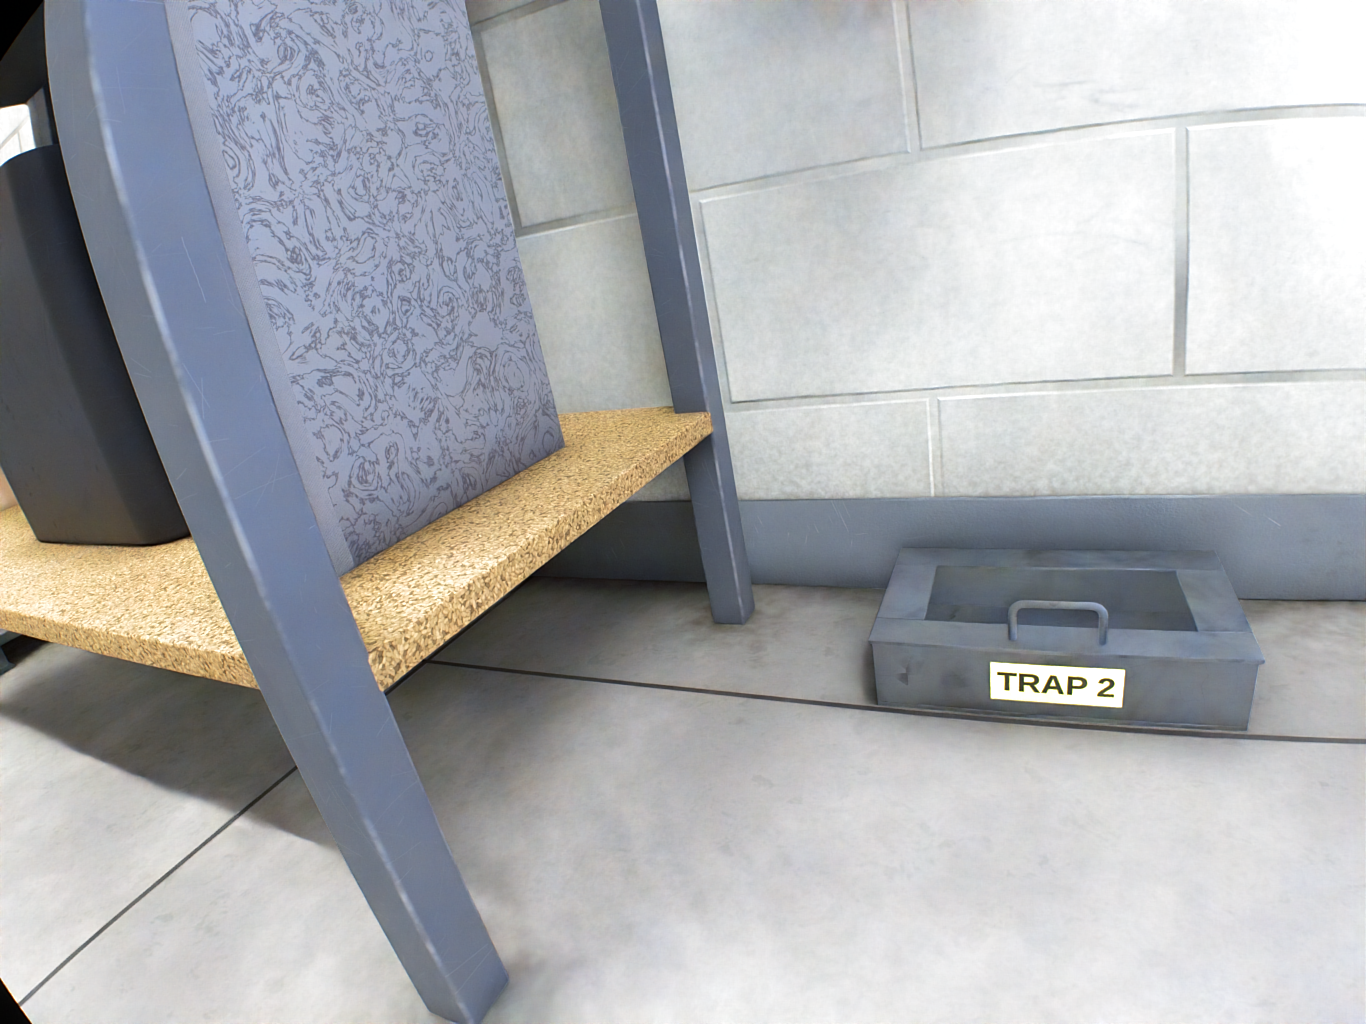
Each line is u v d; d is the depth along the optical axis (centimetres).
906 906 39.7
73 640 41.2
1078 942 35.5
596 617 78.6
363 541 41.7
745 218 64.9
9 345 49.1
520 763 57.3
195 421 23.9
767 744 54.8
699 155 64.1
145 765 63.9
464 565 38.9
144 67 21.2
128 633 37.5
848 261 63.1
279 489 27.0
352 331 40.8
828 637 67.4
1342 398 52.5
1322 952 31.2
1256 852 37.8
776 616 72.5
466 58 48.5
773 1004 35.5
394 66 42.6
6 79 66.5
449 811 53.1
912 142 57.4
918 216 59.5
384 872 31.8
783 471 73.5
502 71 67.3
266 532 26.5
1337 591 57.6
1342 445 53.8
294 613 27.6
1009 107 53.7
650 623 75.4
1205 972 32.2
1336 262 49.1
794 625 70.3
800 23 56.6
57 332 45.6
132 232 21.6
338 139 39.2
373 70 41.2
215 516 25.6
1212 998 30.9
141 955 42.3
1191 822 40.9
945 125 56.0
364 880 33.0
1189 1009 30.7
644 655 69.6
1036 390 61.6
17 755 68.0
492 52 66.9
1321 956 31.0
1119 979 33.1
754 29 58.1
